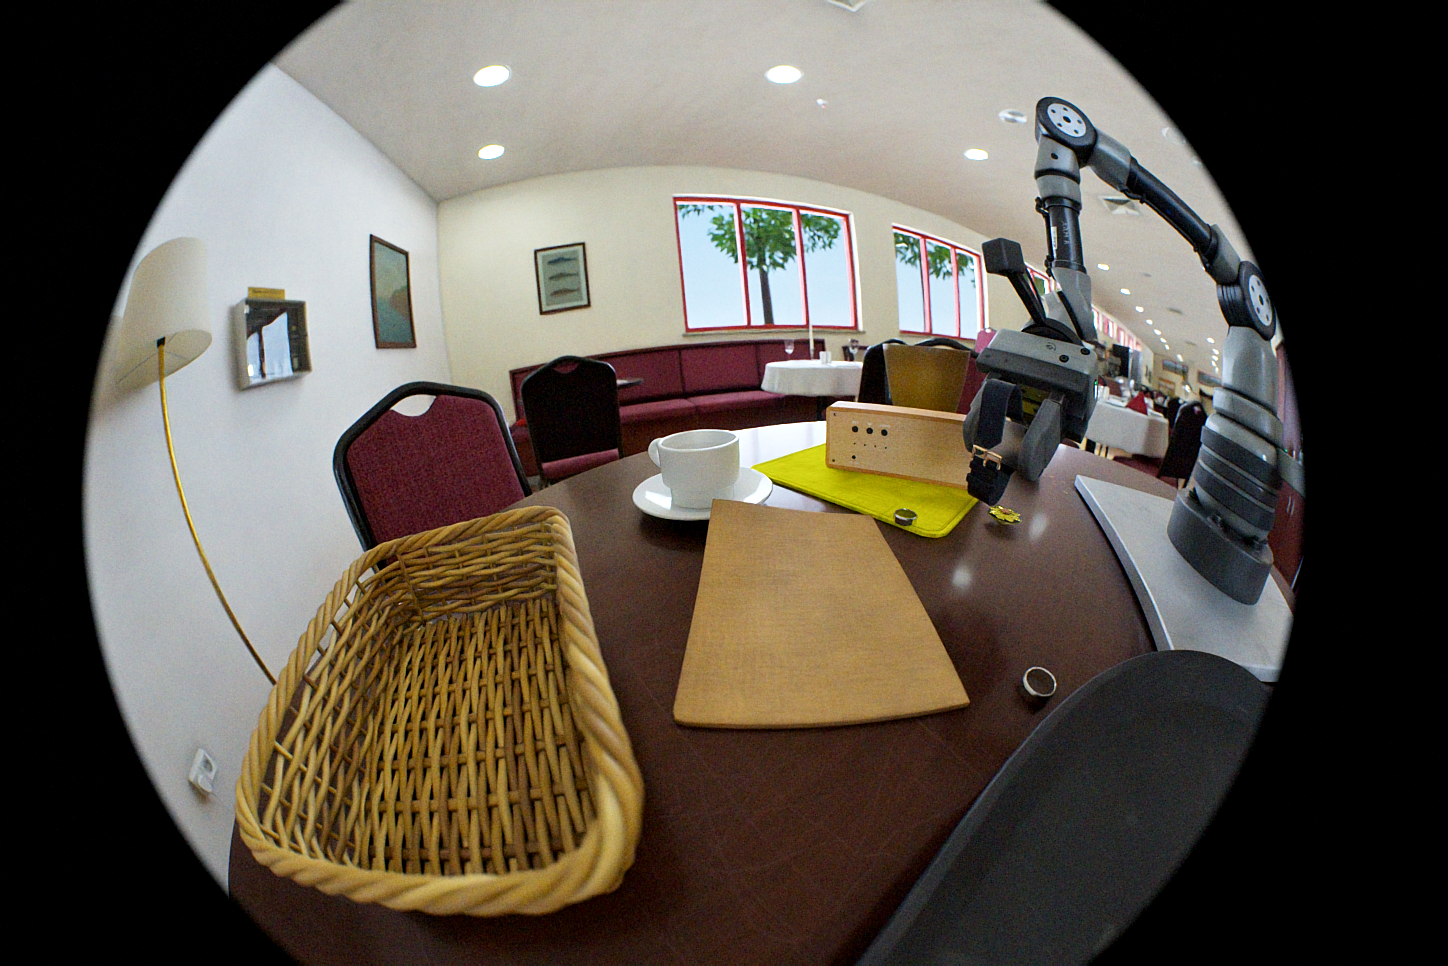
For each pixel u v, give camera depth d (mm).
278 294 692
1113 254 1937
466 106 1045
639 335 3132
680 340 3236
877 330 3640
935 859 62
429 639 202
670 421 2923
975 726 123
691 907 76
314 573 996
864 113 1484
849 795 111
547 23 575
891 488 377
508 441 751
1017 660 148
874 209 3070
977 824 67
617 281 2899
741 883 84
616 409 1531
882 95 1205
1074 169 101
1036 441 168
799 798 115
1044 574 206
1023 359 190
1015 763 81
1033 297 167
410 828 85
